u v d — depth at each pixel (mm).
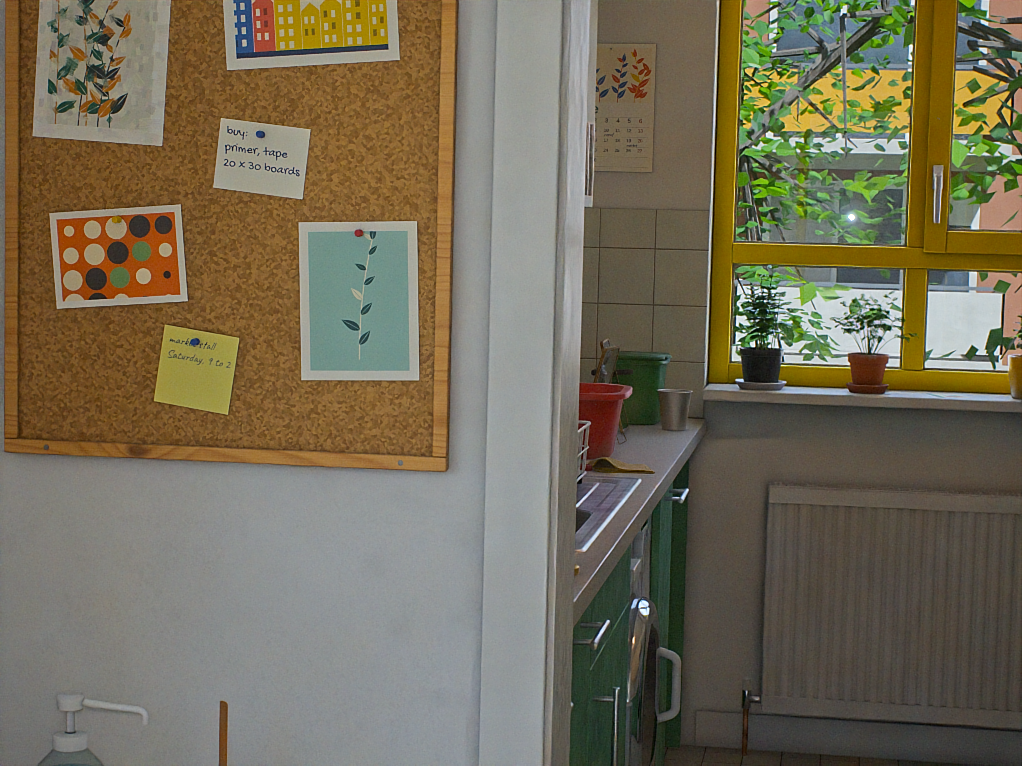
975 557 5315
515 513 2172
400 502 2206
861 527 5357
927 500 5317
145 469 2251
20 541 2281
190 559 2250
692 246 5463
